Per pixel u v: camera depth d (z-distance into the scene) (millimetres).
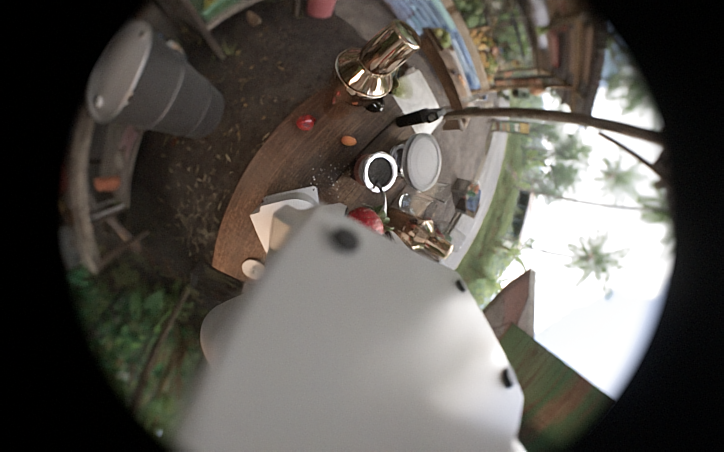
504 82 696
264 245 189
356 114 249
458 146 2017
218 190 608
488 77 669
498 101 3186
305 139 222
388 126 301
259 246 246
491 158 3736
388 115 286
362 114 255
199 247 567
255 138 659
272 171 213
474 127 2209
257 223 171
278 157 209
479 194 2164
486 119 2610
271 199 202
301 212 51
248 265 232
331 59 603
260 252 251
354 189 327
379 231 89
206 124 304
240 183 181
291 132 201
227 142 528
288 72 519
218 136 456
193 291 502
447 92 651
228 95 348
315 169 260
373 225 85
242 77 333
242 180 182
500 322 801
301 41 375
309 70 590
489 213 6786
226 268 201
